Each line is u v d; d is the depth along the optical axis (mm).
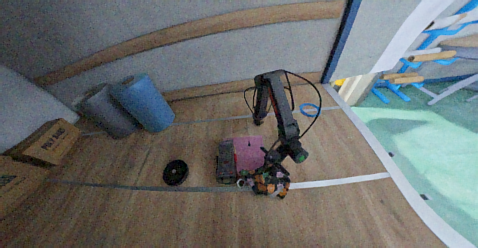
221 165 644
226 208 547
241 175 603
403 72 1678
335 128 720
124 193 659
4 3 585
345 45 813
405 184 454
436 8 686
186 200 594
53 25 656
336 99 872
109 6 619
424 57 1235
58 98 1154
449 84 1752
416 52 1323
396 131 1402
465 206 847
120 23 698
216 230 495
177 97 1170
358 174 534
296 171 602
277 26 739
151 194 637
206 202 576
